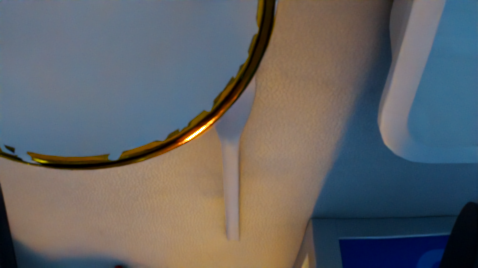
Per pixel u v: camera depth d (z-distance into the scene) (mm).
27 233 275
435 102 154
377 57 178
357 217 262
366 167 229
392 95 126
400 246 251
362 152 220
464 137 146
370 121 205
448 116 150
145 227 266
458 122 149
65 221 263
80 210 253
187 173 229
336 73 184
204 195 243
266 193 242
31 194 243
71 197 244
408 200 252
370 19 165
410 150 143
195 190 239
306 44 174
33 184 236
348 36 171
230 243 280
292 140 213
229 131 193
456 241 108
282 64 181
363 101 196
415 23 108
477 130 148
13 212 257
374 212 259
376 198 249
